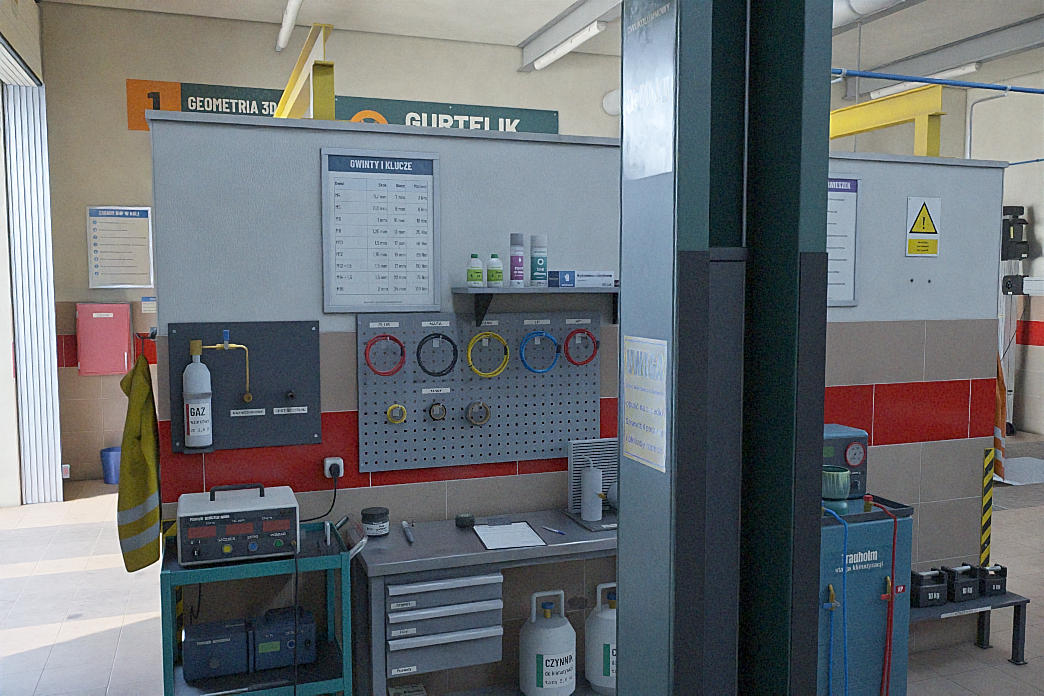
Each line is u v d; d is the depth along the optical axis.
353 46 8.673
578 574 3.702
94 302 8.051
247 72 8.356
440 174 3.377
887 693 3.487
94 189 7.985
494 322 3.475
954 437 4.357
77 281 7.994
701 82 1.524
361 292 3.300
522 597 3.622
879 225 4.108
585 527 3.363
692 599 1.592
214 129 3.089
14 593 5.201
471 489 3.511
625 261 1.722
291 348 3.225
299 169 3.197
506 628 3.608
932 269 4.235
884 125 4.525
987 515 4.465
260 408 3.203
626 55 1.692
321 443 3.294
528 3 7.812
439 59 8.975
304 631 3.074
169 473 3.119
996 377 4.489
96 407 8.122
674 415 1.559
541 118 9.384
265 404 3.208
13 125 7.055
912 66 9.711
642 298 1.659
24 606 4.993
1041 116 10.358
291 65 8.487
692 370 1.556
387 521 3.270
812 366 1.644
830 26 1.606
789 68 1.714
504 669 3.619
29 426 7.254
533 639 3.353
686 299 1.541
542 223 3.534
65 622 4.760
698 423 1.569
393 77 8.829
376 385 3.334
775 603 1.805
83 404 8.083
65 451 8.061
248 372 3.130
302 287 3.232
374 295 3.318
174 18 8.106
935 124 4.246
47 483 7.332
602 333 3.657
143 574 5.535
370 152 3.268
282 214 3.189
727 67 1.791
